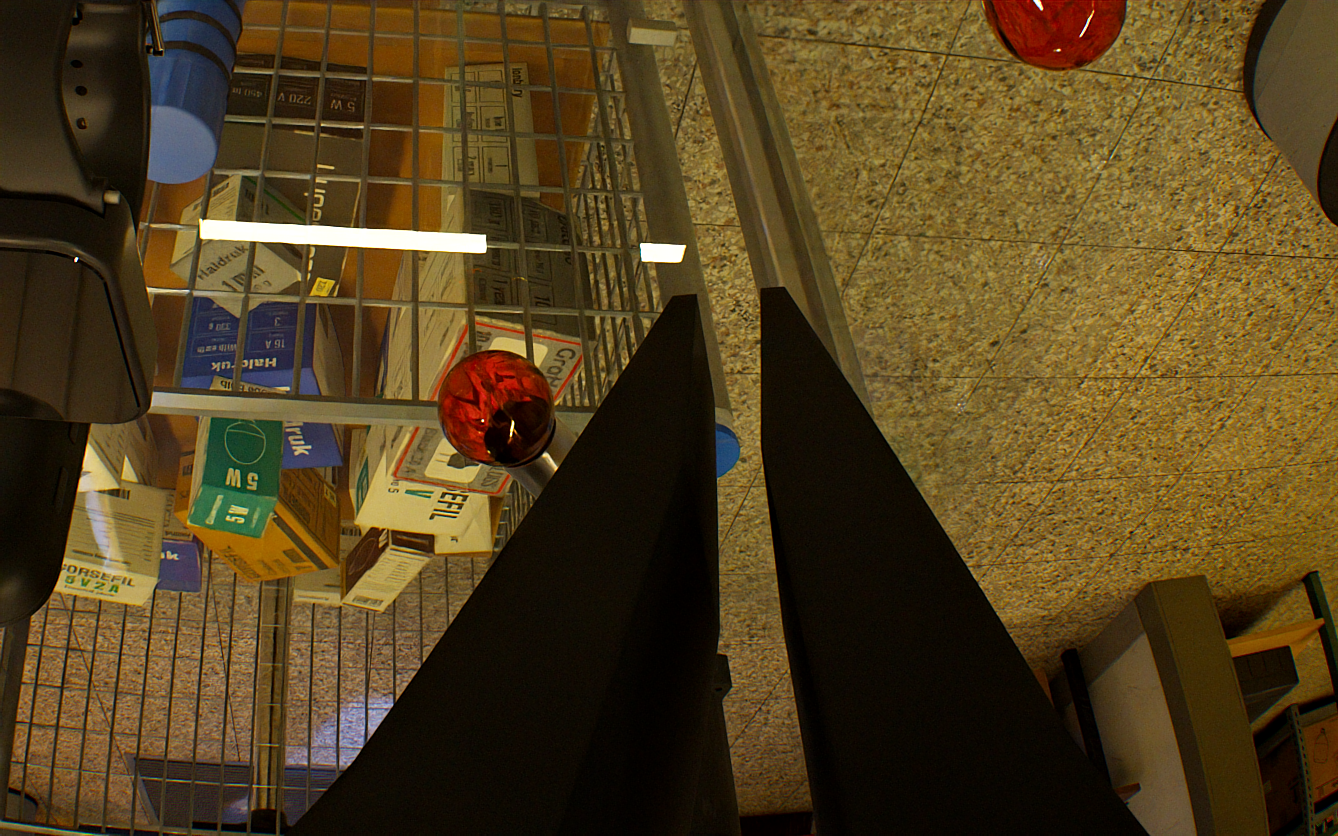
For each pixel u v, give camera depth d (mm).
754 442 1946
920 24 1383
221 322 849
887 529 56
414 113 650
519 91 740
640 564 58
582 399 811
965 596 51
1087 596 2485
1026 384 1891
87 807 3118
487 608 57
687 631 67
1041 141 1520
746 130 488
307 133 703
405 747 51
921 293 1715
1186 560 2428
